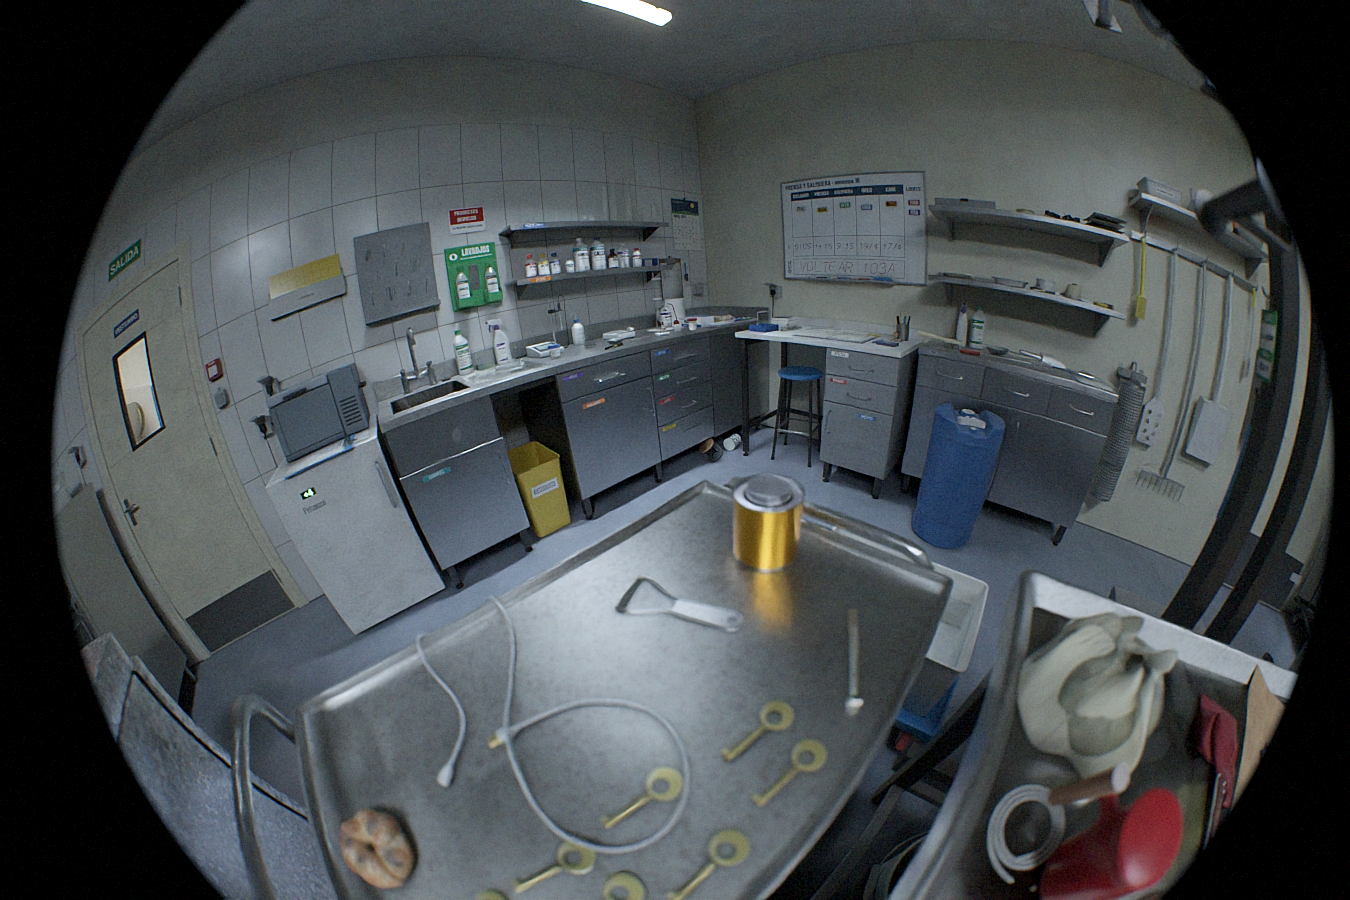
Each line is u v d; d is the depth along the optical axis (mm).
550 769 274
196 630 691
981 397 1537
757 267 2623
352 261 1208
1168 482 975
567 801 245
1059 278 1248
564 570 541
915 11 762
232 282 726
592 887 170
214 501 862
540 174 1749
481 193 1561
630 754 294
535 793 249
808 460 2458
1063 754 175
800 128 1877
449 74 1069
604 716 333
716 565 541
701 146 2436
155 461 510
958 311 1769
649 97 1984
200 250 492
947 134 1306
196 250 470
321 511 1030
